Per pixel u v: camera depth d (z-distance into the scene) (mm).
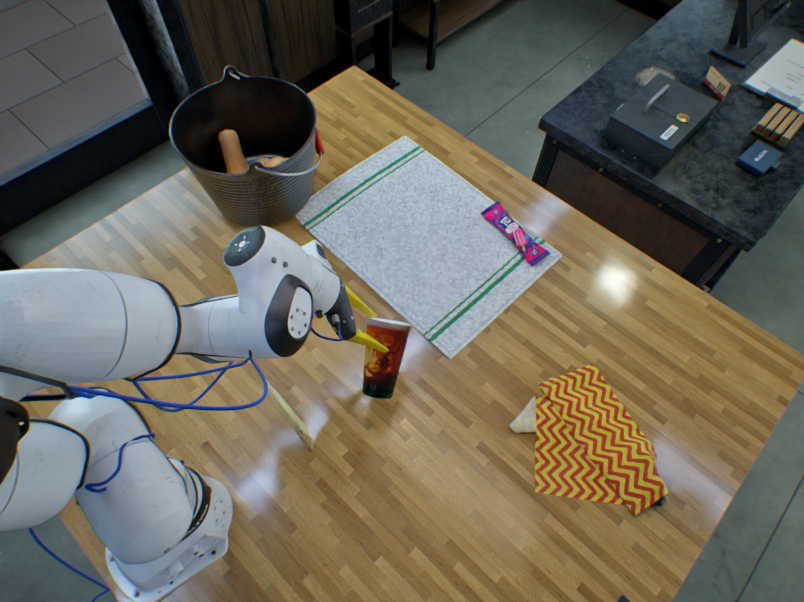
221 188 1216
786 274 2379
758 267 2395
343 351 1202
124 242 1339
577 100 1495
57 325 456
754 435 1129
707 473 1086
